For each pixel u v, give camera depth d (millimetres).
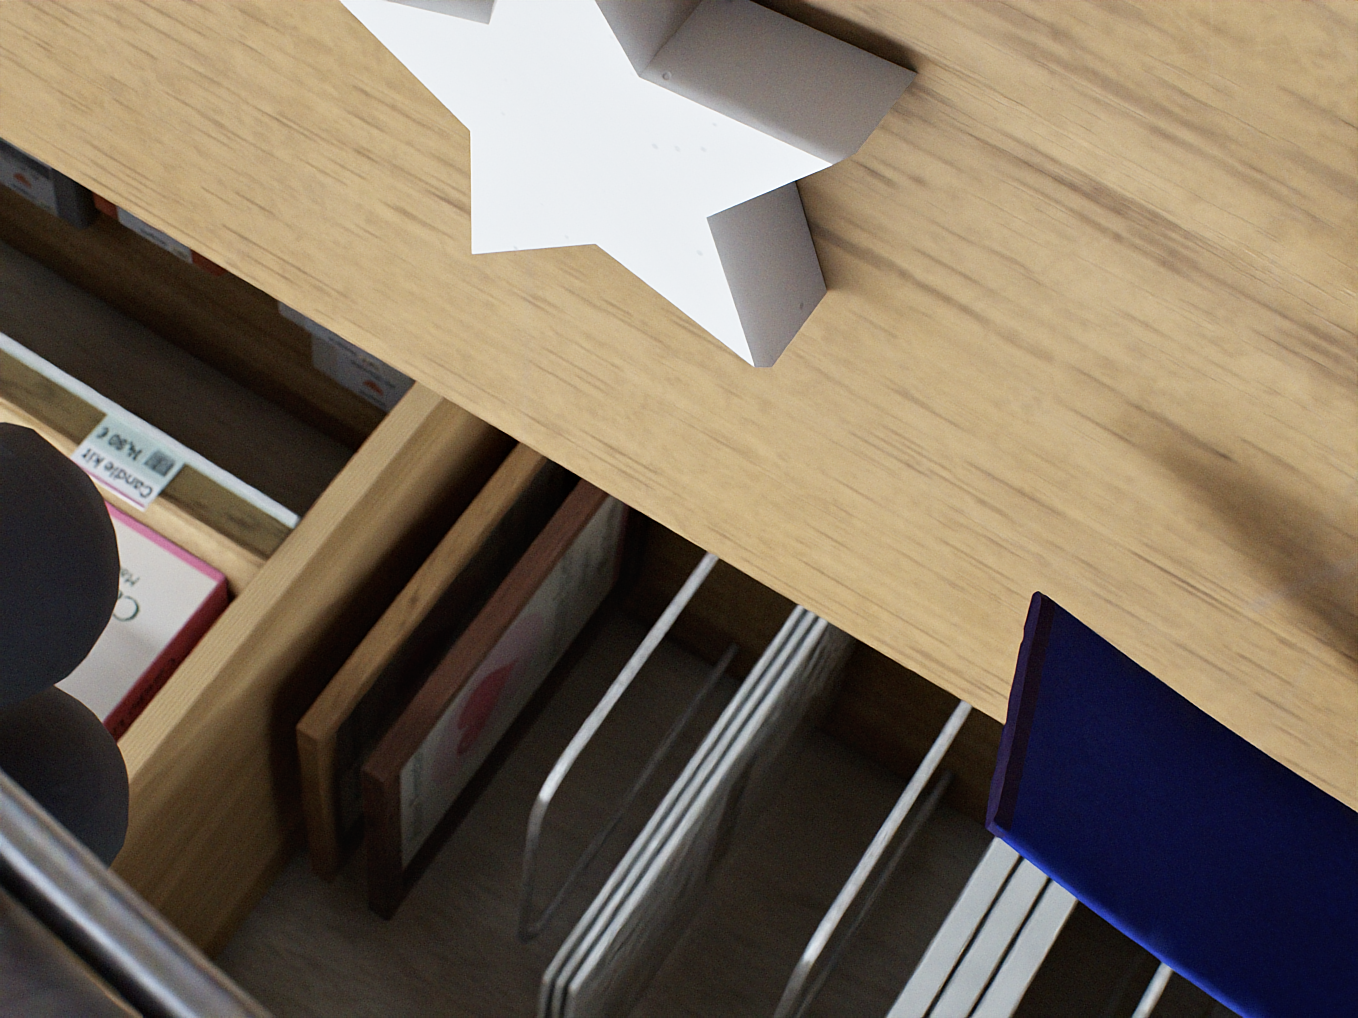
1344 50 173
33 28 275
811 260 226
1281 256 192
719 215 211
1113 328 211
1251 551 224
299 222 275
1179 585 234
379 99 247
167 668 1524
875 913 1826
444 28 210
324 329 1700
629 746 1876
